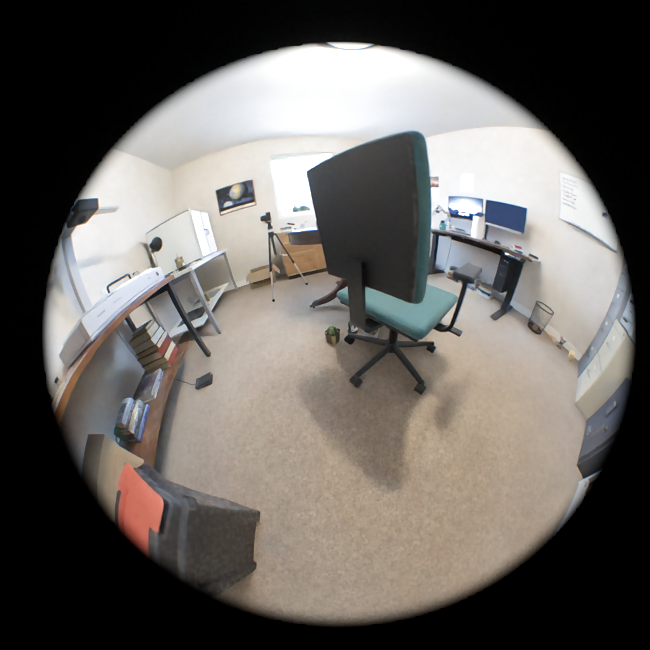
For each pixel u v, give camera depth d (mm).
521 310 1288
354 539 303
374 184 288
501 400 643
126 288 364
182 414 723
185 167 936
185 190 1194
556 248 590
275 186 1850
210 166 1151
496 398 664
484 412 626
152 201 737
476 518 241
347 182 332
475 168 973
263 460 578
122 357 563
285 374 988
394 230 339
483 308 1411
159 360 739
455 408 691
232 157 1213
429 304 642
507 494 255
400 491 445
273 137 1204
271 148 1348
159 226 793
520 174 508
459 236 1259
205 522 144
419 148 171
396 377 904
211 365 1079
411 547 234
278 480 509
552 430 344
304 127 1100
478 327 1174
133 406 403
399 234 336
